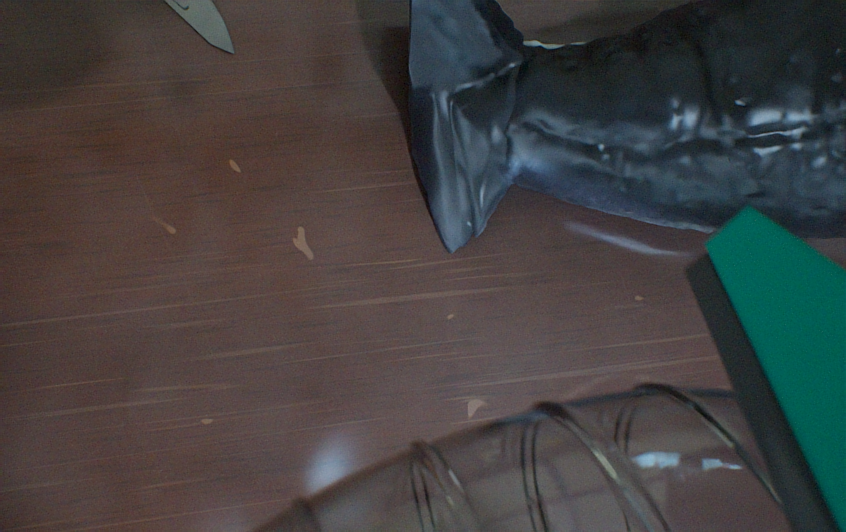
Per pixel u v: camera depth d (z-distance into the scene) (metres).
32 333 0.364
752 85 0.329
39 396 0.362
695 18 0.349
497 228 0.388
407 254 0.383
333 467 0.371
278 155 0.382
